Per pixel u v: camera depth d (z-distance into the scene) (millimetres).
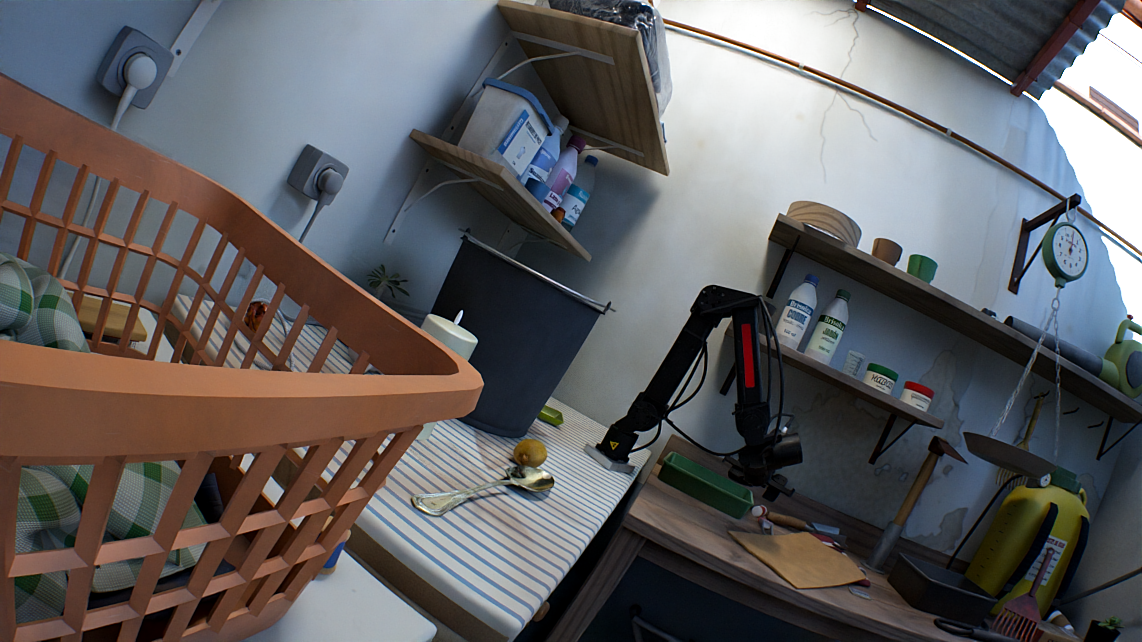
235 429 99
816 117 1357
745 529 907
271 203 645
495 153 856
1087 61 2030
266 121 579
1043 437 936
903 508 923
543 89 1207
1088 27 784
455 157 826
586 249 1430
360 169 790
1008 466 741
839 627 616
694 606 1094
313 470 166
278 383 120
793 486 1125
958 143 1219
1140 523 577
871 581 796
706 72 1480
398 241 965
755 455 836
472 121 868
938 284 1150
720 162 1397
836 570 758
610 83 1009
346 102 698
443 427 676
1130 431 742
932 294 992
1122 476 748
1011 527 775
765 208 1332
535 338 759
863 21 1392
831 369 1018
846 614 600
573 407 1325
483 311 751
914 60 1315
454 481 521
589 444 934
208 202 355
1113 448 827
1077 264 804
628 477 886
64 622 61
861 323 1188
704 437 1221
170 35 393
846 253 1080
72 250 358
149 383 76
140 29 354
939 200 1201
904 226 1215
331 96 665
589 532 555
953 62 1277
